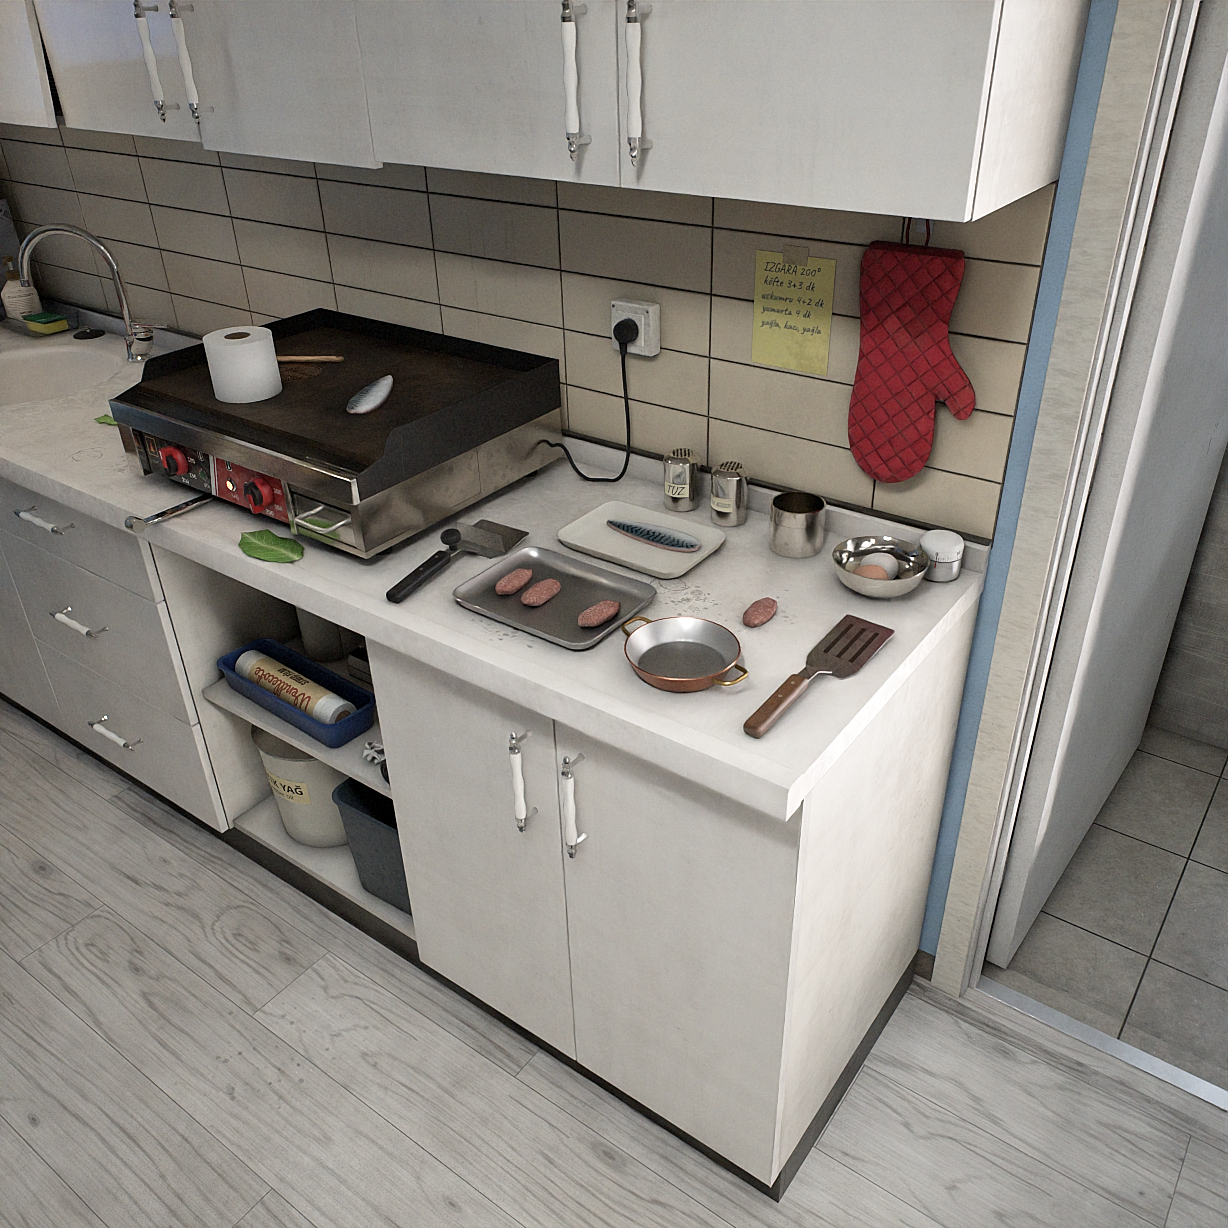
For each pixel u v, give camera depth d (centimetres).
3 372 265.2
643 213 169.0
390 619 151.1
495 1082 189.4
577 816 151.2
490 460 178.1
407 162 153.5
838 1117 182.2
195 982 209.9
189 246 244.2
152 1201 172.8
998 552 159.0
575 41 126.0
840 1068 177.7
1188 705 264.1
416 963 210.9
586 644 141.4
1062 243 135.6
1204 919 217.6
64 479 195.8
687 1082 164.0
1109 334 139.6
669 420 183.7
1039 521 152.3
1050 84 119.8
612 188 170.4
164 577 202.2
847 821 139.8
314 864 221.6
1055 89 121.7
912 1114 182.4
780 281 159.9
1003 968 208.1
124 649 220.9
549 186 177.6
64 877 235.3
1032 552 154.9
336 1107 186.1
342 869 220.2
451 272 199.1
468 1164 176.6
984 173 111.4
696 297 169.9
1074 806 212.6
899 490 163.2
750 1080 153.8
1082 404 141.9
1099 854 233.8
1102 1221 166.5
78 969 213.4
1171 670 262.9
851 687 134.7
